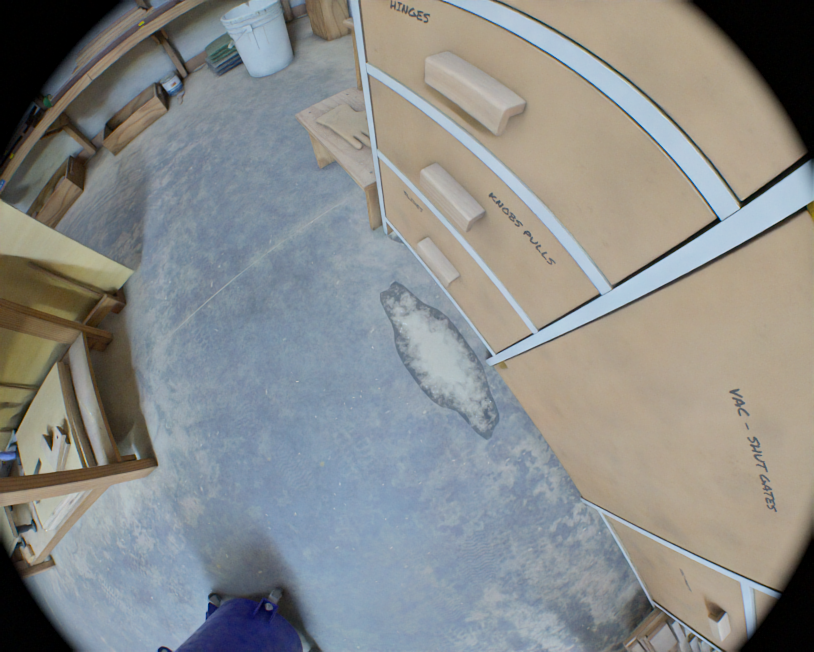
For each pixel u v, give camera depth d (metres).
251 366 0.790
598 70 0.122
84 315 0.727
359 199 0.877
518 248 0.362
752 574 0.158
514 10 0.129
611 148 0.162
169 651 0.358
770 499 0.134
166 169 0.945
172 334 0.810
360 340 0.800
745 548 0.173
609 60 0.111
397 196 0.595
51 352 0.670
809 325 0.078
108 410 0.766
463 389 0.771
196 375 0.787
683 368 0.213
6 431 0.568
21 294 0.432
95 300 0.733
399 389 0.777
